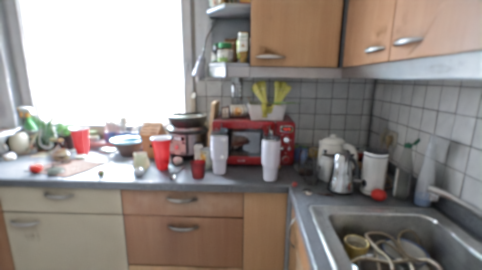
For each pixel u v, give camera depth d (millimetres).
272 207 1316
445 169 1074
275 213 1323
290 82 1739
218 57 1483
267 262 1387
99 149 1836
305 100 1763
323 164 1300
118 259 1403
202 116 1592
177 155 1588
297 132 1813
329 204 1086
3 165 1479
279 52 1396
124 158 1646
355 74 1217
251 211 1324
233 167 1516
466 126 973
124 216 1346
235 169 1484
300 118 1791
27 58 1811
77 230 1370
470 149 953
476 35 538
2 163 1511
